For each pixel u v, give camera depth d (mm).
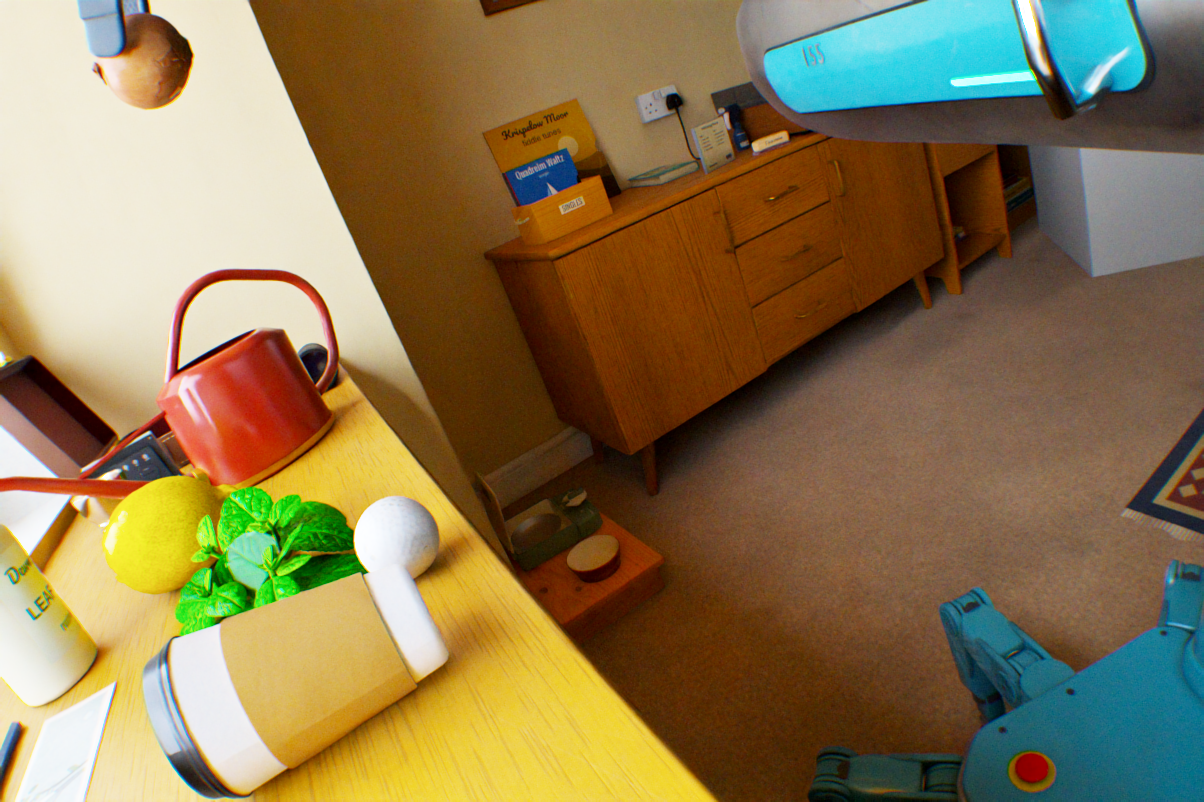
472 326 1898
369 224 1709
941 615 842
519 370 1991
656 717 1143
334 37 1560
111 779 258
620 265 1559
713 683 1167
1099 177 1795
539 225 1554
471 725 228
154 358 866
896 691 1001
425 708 244
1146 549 1008
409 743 229
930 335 2026
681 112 2055
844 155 1810
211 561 423
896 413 1717
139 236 824
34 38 700
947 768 632
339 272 963
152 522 390
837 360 2114
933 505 1353
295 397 585
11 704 353
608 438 1754
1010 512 1238
